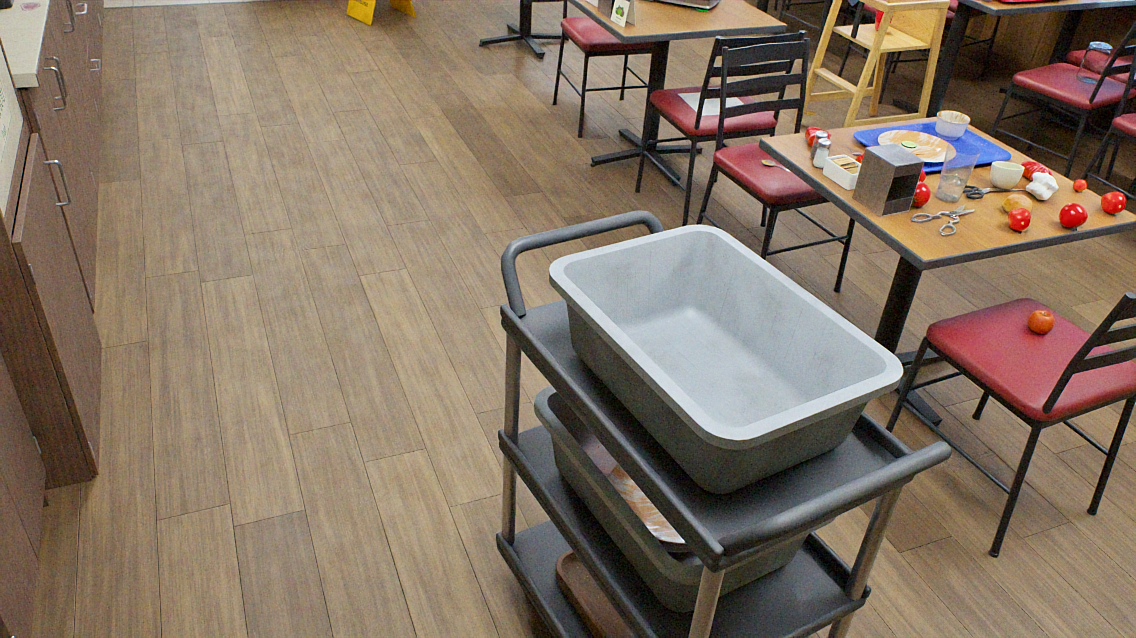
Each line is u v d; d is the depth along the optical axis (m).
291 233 3.559
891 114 5.024
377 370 2.890
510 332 1.750
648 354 1.694
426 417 2.721
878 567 2.353
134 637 2.051
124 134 4.200
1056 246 3.867
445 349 3.004
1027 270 3.682
